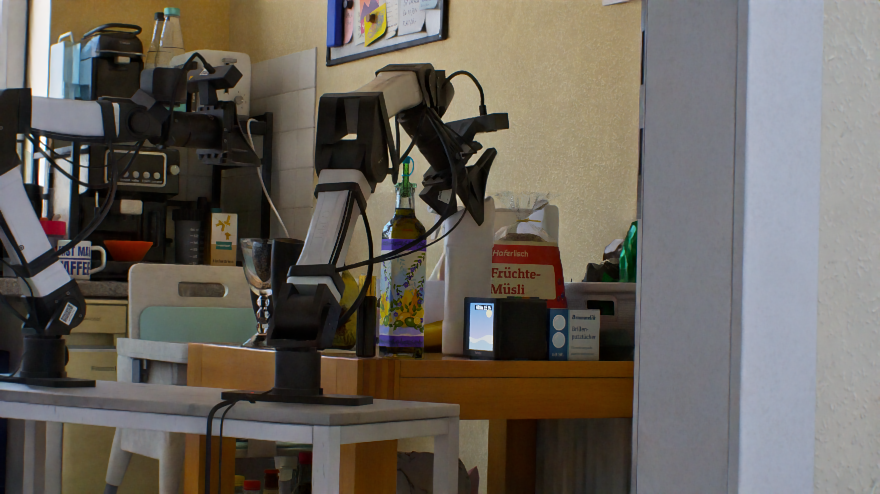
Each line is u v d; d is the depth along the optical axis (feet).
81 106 8.831
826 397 4.450
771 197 4.336
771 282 4.333
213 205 15.618
